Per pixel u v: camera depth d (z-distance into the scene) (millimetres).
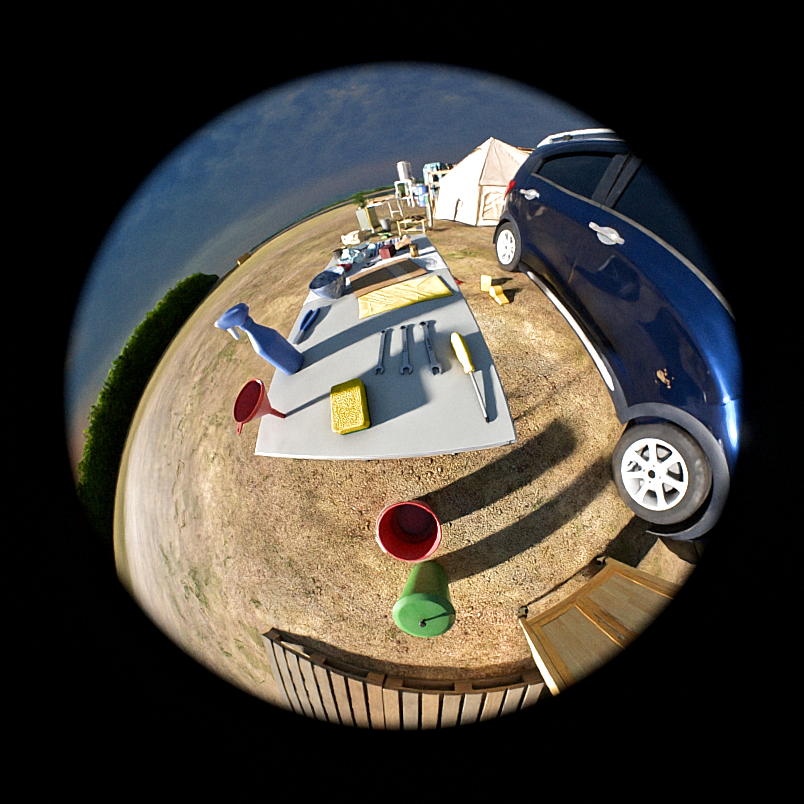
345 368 397
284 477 1050
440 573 573
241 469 1146
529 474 782
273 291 2954
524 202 758
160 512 1068
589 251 496
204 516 973
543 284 1051
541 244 875
